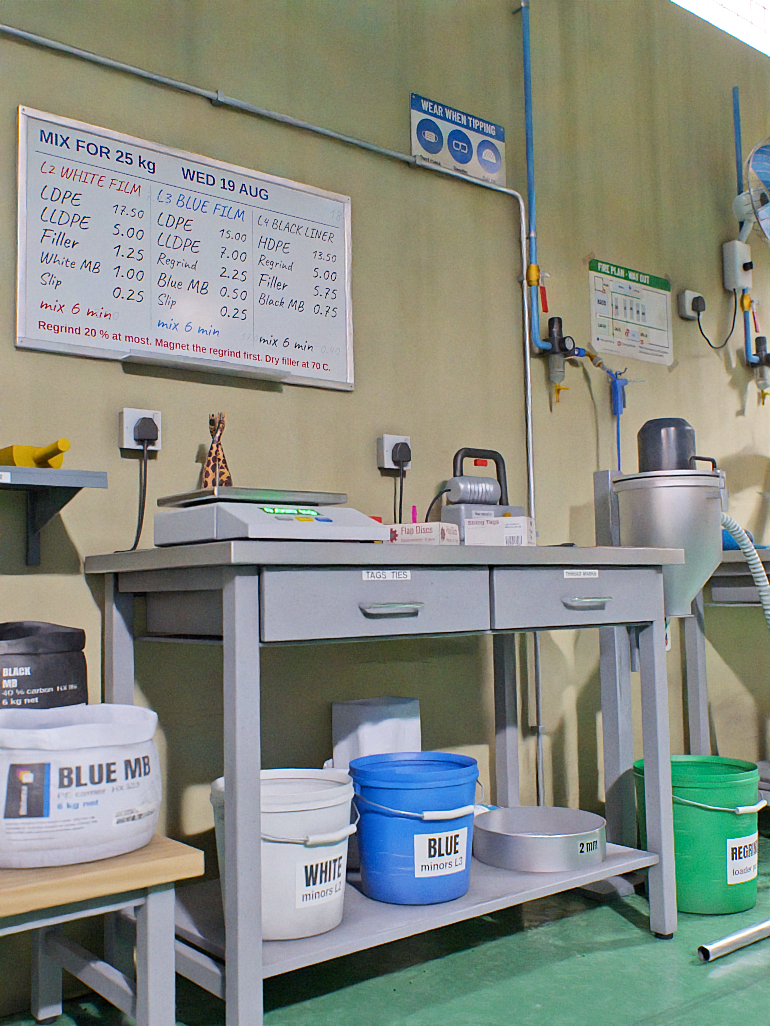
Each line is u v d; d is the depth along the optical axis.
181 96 2.338
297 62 2.552
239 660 1.664
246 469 2.372
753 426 3.720
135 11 2.281
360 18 2.692
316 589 1.752
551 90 3.154
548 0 3.177
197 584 1.793
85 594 2.109
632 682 3.184
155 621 2.027
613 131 3.333
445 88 2.869
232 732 1.662
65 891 1.440
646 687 2.353
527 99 2.997
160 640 1.976
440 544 1.945
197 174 2.335
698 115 3.648
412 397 2.706
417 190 2.773
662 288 3.435
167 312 2.261
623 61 3.395
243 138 2.435
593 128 3.269
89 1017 1.937
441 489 2.746
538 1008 1.937
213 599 1.847
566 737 2.979
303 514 1.821
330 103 2.608
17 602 2.022
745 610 3.600
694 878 2.472
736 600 3.225
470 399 2.839
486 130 2.955
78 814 1.504
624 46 3.405
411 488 2.681
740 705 3.538
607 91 3.329
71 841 1.500
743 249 3.653
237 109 2.431
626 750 2.789
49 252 2.103
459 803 1.996
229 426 2.352
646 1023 1.860
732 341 3.676
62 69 2.164
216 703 2.279
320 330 2.519
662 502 2.590
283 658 2.396
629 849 2.355
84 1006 1.990
